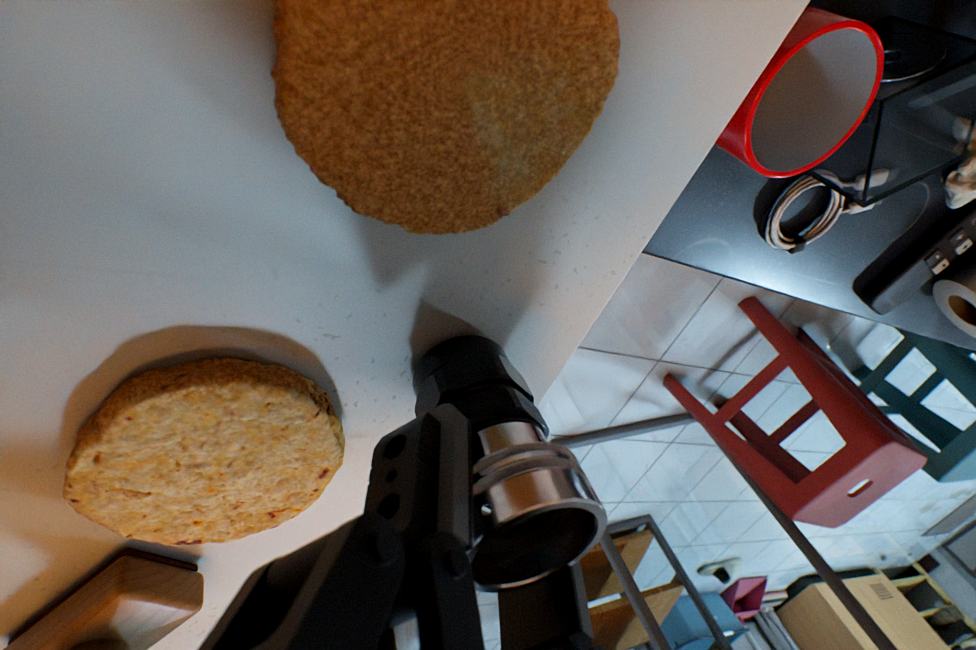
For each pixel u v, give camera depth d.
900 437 1.249
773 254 0.510
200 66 0.106
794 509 1.247
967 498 3.329
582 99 0.121
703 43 0.136
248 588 0.091
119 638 0.181
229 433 0.151
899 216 0.535
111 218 0.118
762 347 1.624
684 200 0.436
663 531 2.215
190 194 0.120
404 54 0.104
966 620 3.628
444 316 0.163
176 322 0.137
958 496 3.242
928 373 2.088
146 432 0.141
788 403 1.886
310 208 0.130
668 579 2.569
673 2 0.127
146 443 0.143
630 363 1.472
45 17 0.095
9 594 0.177
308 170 0.125
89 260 0.122
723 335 1.527
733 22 0.135
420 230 0.128
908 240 0.563
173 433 0.144
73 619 0.172
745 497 2.264
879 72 0.297
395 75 0.106
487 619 2.201
